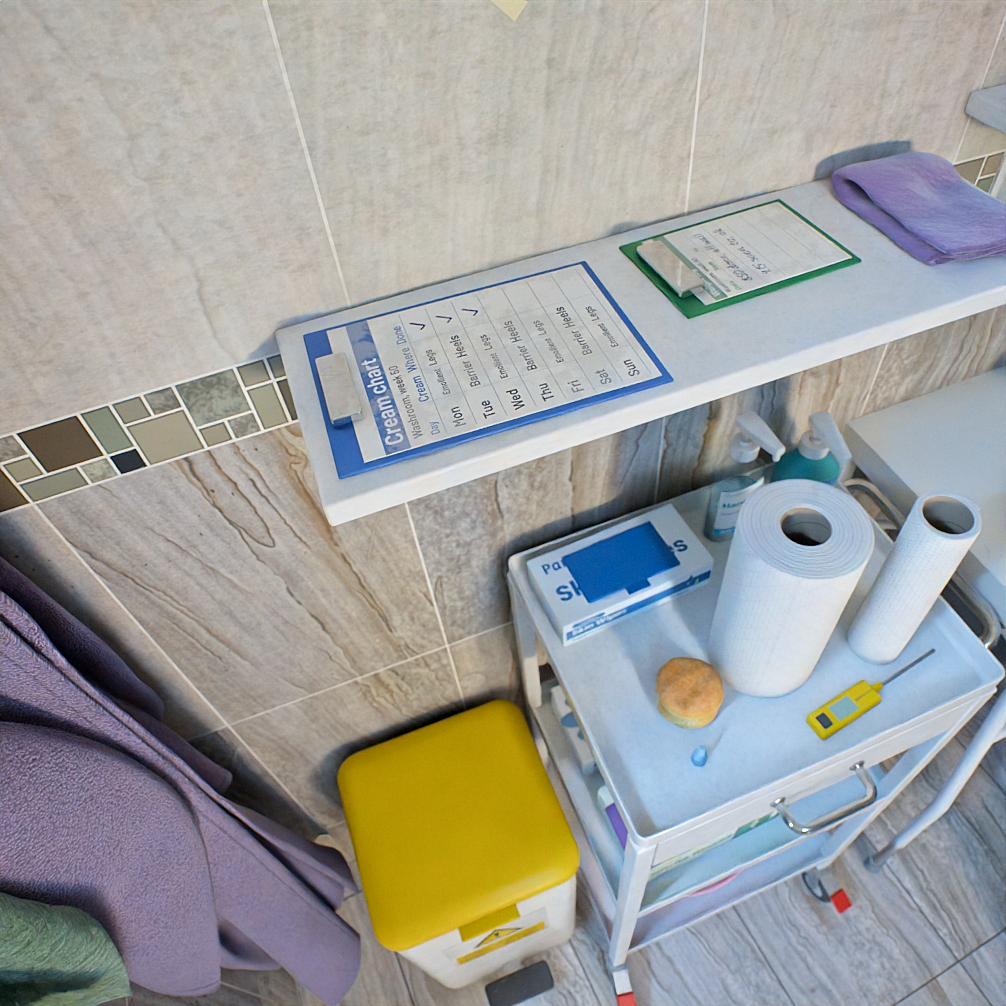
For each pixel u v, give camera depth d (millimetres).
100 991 602
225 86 459
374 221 559
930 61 632
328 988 1114
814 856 1273
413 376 536
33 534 645
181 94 453
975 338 961
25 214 467
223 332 578
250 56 452
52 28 405
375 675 1014
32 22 400
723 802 721
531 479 839
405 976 1347
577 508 909
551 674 1204
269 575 795
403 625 953
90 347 546
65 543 666
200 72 448
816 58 592
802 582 618
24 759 514
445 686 1106
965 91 668
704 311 563
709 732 767
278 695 964
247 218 522
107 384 572
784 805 756
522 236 614
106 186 474
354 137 510
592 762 1060
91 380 565
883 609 733
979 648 777
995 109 652
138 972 709
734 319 558
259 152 494
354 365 549
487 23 488
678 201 644
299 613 860
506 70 514
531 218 605
